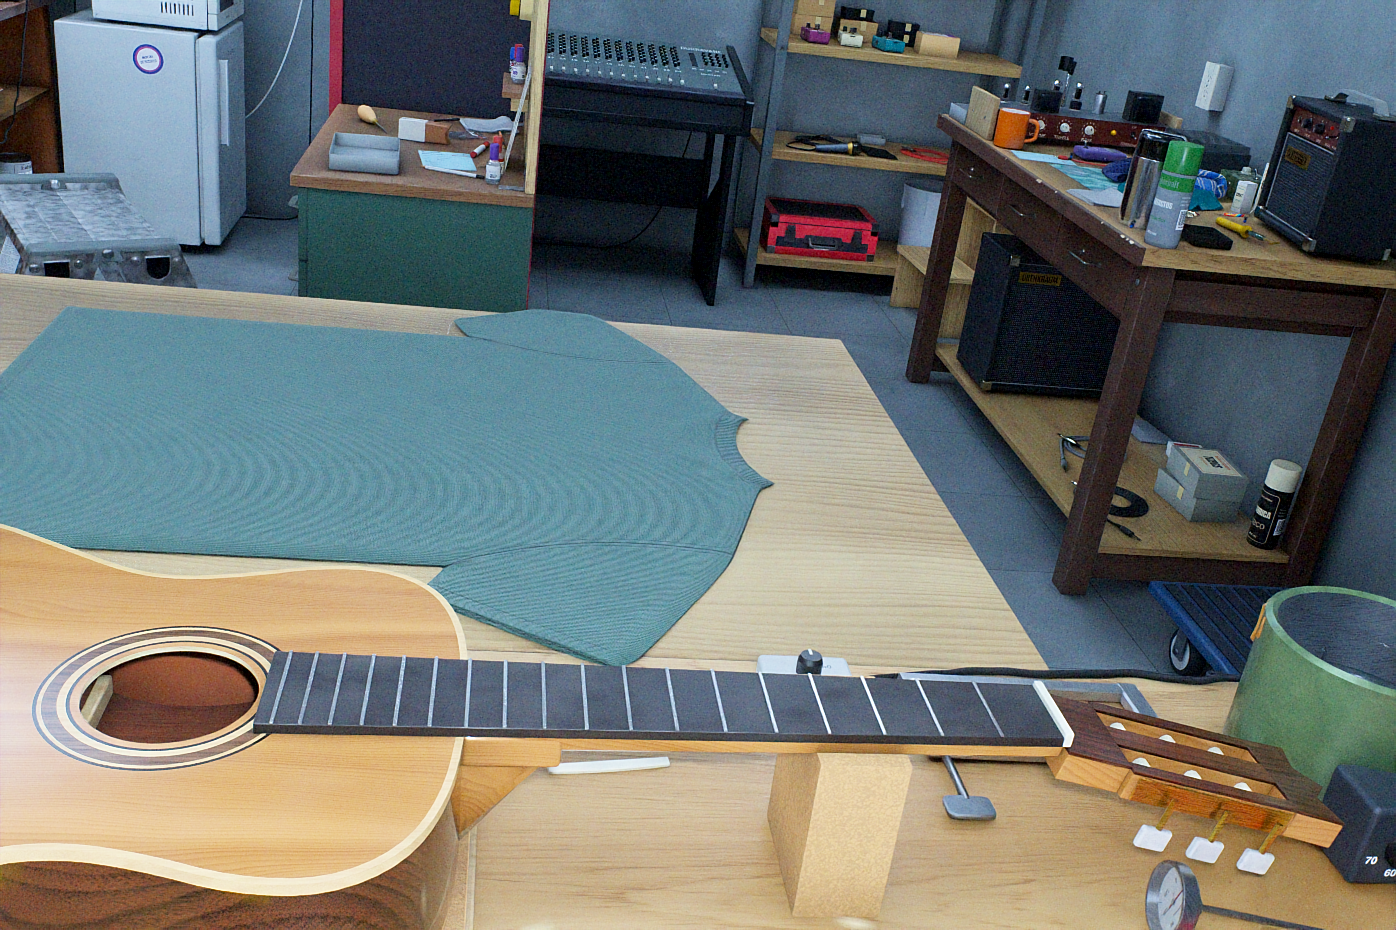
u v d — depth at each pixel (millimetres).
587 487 1195
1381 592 2816
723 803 824
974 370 3793
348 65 3124
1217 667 2494
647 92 4216
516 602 1001
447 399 1339
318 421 1252
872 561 1143
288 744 656
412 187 2499
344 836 602
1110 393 2784
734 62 4559
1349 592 937
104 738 643
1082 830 843
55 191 2183
